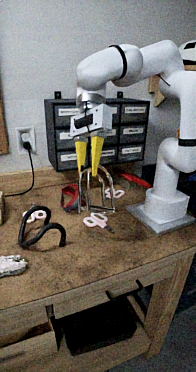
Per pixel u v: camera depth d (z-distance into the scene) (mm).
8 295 495
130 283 693
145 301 1453
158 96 1048
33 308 501
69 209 790
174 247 663
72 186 875
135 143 967
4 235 695
